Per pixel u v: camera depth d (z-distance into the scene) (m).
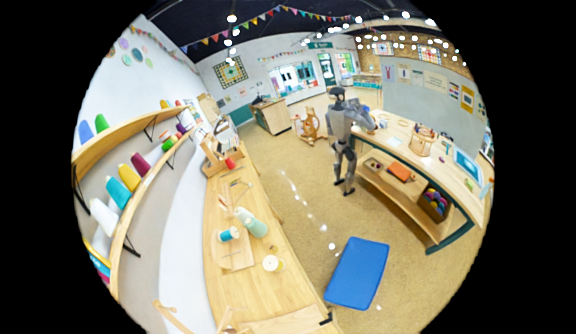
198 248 0.695
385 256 0.631
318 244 1.209
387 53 3.810
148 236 0.347
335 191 1.643
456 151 0.354
